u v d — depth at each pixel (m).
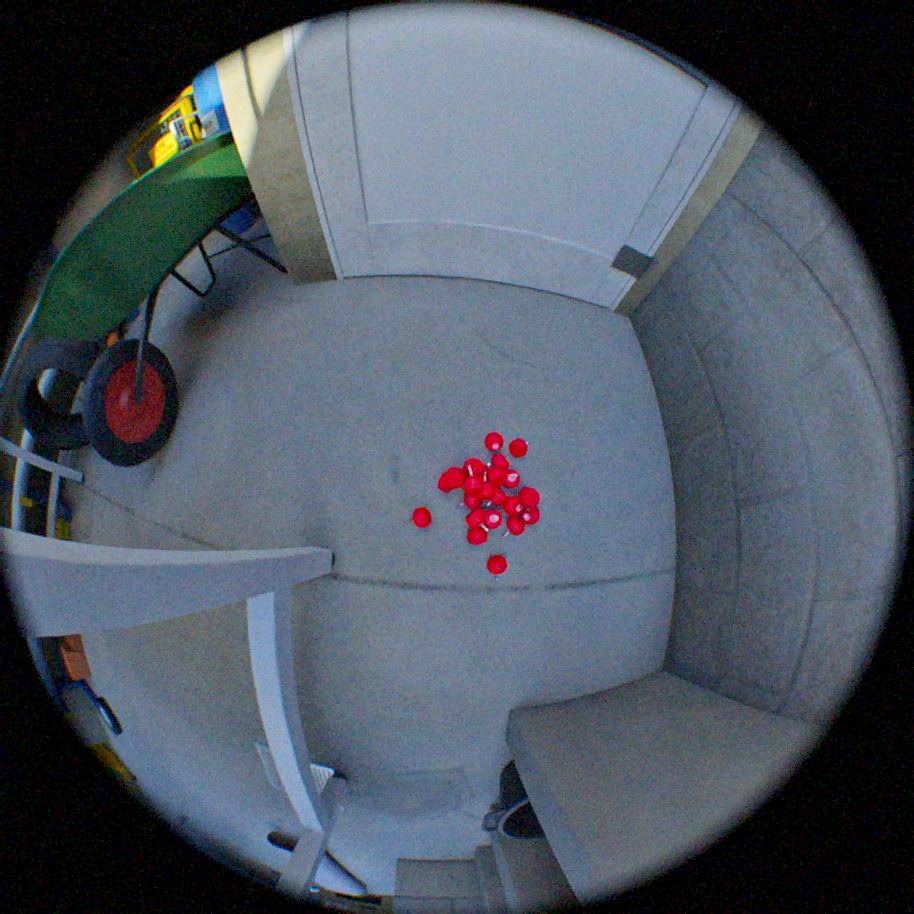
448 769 0.339
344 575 0.465
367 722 0.372
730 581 0.317
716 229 0.244
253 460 0.511
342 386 0.572
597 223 0.435
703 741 0.117
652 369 0.641
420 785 0.314
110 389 0.246
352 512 0.500
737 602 0.279
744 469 0.328
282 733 0.187
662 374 0.600
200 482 0.483
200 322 0.626
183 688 0.298
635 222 0.388
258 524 0.474
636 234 0.416
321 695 0.382
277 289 0.666
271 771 0.259
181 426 0.516
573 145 0.240
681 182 0.205
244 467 0.504
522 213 0.460
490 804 0.289
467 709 0.399
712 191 0.171
